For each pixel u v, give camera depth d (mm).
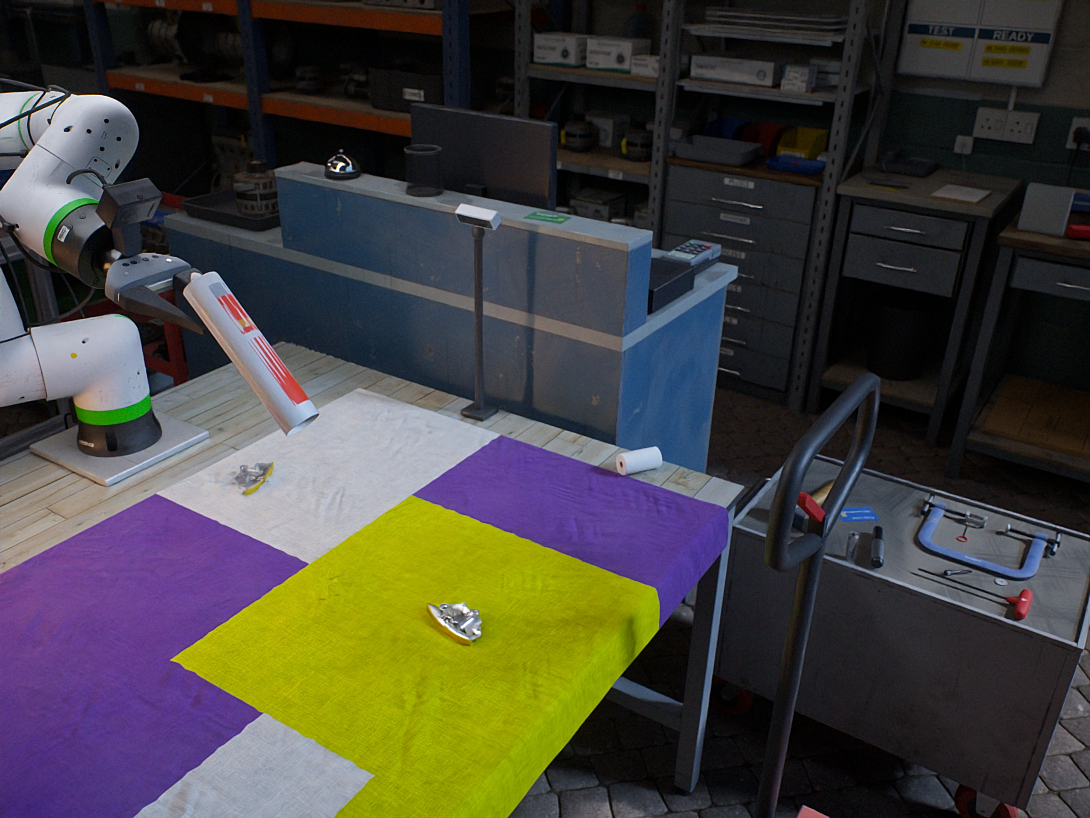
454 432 1978
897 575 1948
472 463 1866
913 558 2003
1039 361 3796
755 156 3761
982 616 1833
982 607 1862
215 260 2571
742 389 4021
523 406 2140
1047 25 3333
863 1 3173
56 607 1449
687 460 2423
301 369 2240
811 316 3680
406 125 4077
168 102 5771
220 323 1179
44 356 1702
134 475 1798
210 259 2581
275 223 2544
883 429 3763
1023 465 3533
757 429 3741
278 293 2474
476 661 1364
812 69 3466
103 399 1784
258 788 1156
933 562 1992
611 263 1872
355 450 1901
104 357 1753
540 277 1982
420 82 4025
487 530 1660
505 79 4430
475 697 1300
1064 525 3177
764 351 3859
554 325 2007
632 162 4017
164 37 5110
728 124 4067
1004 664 1844
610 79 3798
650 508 1735
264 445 1910
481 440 1950
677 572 1581
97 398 1781
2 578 1509
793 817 2101
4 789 1146
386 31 5001
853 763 2244
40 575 1518
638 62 3748
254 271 2496
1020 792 1927
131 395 1811
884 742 2068
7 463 1826
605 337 1945
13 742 1211
